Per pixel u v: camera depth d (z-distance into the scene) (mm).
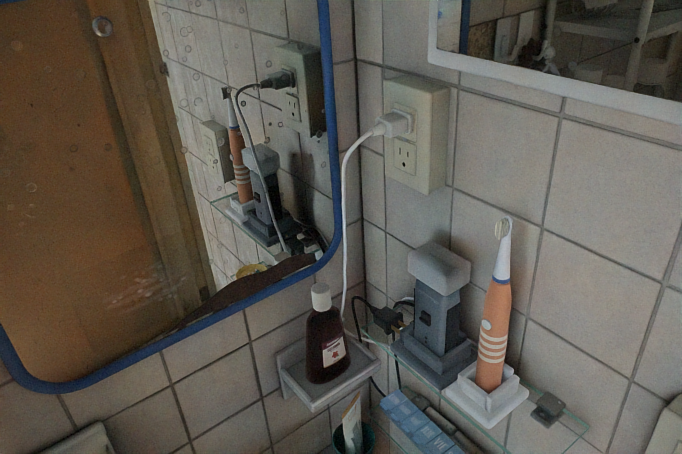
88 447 604
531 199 506
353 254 782
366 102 655
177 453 723
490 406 549
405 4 543
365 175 715
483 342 535
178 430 706
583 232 472
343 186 556
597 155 434
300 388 731
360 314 850
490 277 592
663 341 448
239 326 699
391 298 778
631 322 466
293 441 875
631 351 477
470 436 743
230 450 787
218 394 725
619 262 457
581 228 472
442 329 586
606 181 436
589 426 553
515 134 493
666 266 422
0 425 549
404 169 592
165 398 671
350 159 703
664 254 419
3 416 547
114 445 650
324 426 912
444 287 552
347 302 817
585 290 494
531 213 512
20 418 560
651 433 493
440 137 555
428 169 564
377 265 777
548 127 463
